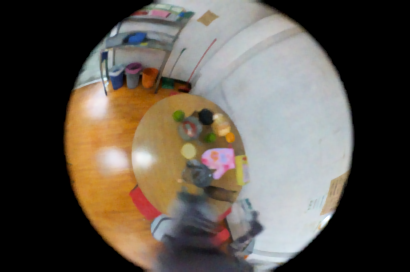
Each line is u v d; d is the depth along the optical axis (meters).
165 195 0.313
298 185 0.408
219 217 0.731
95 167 0.296
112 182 0.442
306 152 0.387
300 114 0.416
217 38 0.717
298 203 0.339
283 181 0.556
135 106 0.903
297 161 0.460
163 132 0.413
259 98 0.717
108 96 0.546
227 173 0.617
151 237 0.390
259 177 0.779
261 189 0.746
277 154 0.632
